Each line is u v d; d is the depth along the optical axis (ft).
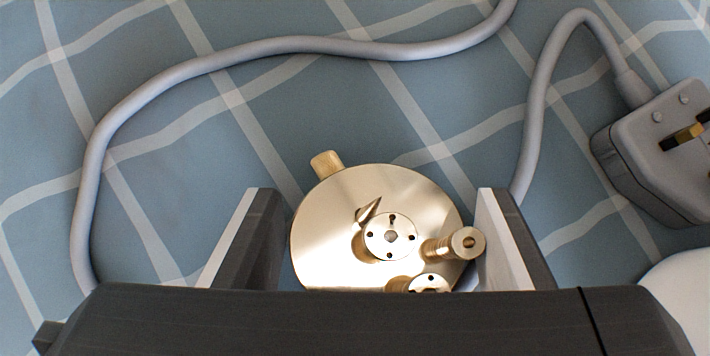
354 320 0.251
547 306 0.252
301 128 0.582
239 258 0.362
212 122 0.577
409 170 0.510
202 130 0.574
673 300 0.455
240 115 0.581
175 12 0.607
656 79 0.631
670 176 0.515
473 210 0.572
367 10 0.623
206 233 0.547
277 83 0.593
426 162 0.582
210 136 0.573
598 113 0.612
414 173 0.510
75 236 0.516
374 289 0.481
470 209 0.572
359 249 0.489
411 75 0.606
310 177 0.569
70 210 0.542
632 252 0.572
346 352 0.233
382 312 0.256
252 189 0.472
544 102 0.571
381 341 0.238
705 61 0.648
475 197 0.576
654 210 0.562
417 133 0.589
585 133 0.604
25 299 0.513
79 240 0.516
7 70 0.576
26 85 0.573
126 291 0.270
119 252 0.535
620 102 0.618
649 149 0.520
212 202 0.556
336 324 0.249
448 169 0.581
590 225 0.577
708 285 0.416
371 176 0.507
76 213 0.522
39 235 0.532
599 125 0.608
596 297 0.255
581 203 0.582
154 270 0.534
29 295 0.515
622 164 0.546
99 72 0.583
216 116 0.579
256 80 0.592
